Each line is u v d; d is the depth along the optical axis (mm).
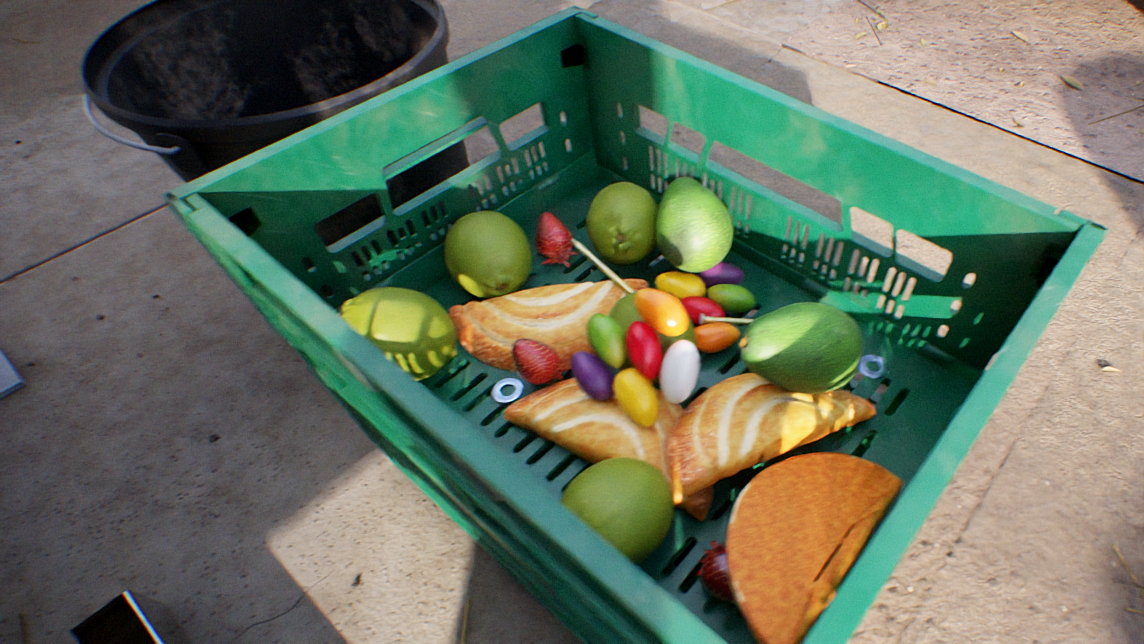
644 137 478
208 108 574
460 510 412
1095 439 582
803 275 464
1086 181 823
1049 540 522
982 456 573
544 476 376
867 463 369
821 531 321
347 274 409
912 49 1030
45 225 737
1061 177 827
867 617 480
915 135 881
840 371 350
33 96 904
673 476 336
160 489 536
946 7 1127
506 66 421
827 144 373
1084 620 481
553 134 486
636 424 369
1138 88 967
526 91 444
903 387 421
